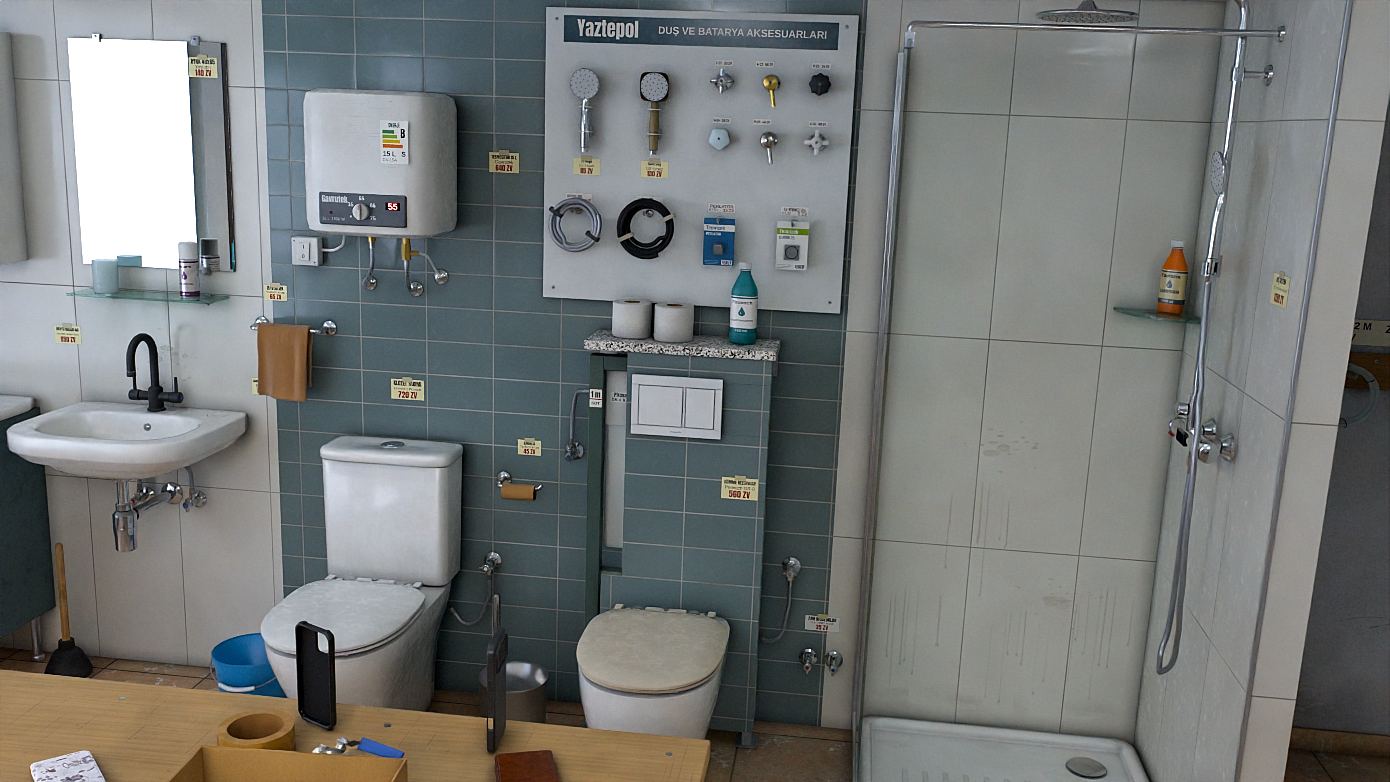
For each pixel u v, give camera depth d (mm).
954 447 3400
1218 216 2724
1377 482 3425
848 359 3388
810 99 3239
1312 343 2422
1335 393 2436
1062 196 3223
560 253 3414
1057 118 3184
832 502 3479
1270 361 2583
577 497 3577
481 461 3593
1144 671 3442
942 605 3499
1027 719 3537
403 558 3493
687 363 3255
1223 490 2842
